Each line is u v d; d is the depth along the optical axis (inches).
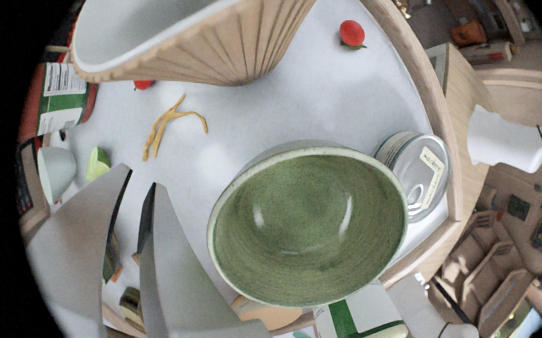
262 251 5.36
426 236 7.90
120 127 4.14
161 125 4.31
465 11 21.24
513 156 6.86
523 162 5.70
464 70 9.86
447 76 10.12
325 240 5.95
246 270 4.28
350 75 4.85
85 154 3.91
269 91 4.76
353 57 4.64
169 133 4.67
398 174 4.68
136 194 5.11
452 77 10.08
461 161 13.15
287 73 4.64
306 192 5.46
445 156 4.78
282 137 5.27
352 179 5.09
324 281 4.92
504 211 24.69
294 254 5.82
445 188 5.12
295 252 5.85
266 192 5.15
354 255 5.17
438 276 32.38
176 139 4.78
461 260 30.58
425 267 18.41
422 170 4.77
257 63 2.41
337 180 5.27
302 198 5.53
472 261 28.28
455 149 5.41
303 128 5.26
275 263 5.35
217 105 4.67
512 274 14.64
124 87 3.67
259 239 5.44
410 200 5.08
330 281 4.85
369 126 5.48
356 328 3.26
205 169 5.26
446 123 4.96
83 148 3.77
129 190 4.99
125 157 4.56
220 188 5.54
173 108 4.24
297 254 5.84
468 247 30.95
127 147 4.46
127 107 3.98
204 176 5.33
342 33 3.91
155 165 4.91
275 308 5.34
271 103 4.89
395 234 3.89
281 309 5.41
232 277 3.58
